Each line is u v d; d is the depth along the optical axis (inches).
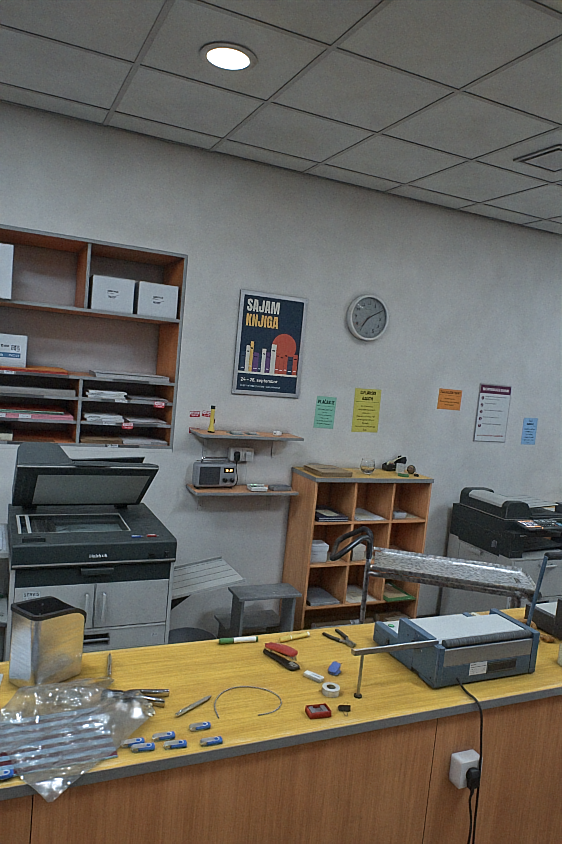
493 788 77.05
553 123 110.06
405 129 119.56
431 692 74.67
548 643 92.31
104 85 112.55
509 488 193.55
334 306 160.82
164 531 121.47
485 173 140.32
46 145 128.84
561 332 194.61
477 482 187.90
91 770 55.27
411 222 167.29
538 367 192.42
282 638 84.14
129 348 159.52
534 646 81.44
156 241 140.35
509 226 181.12
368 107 111.21
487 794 76.74
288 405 158.83
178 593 123.00
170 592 118.17
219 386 150.62
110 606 113.73
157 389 160.62
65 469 115.20
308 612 167.79
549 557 81.55
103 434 150.10
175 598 121.04
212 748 60.01
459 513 178.16
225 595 158.01
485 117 110.73
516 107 105.58
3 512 134.00
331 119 117.88
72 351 153.92
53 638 67.28
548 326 192.07
